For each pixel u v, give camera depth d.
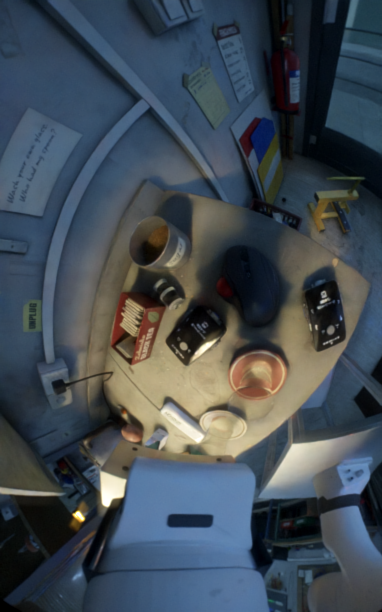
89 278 0.293
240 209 0.264
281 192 0.986
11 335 0.134
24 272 0.143
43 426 0.207
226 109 0.251
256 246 0.256
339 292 0.179
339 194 0.527
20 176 0.063
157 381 0.342
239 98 0.231
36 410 0.190
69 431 0.336
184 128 0.238
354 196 0.477
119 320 0.316
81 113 0.068
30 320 0.176
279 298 0.244
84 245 0.245
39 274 0.175
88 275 0.287
